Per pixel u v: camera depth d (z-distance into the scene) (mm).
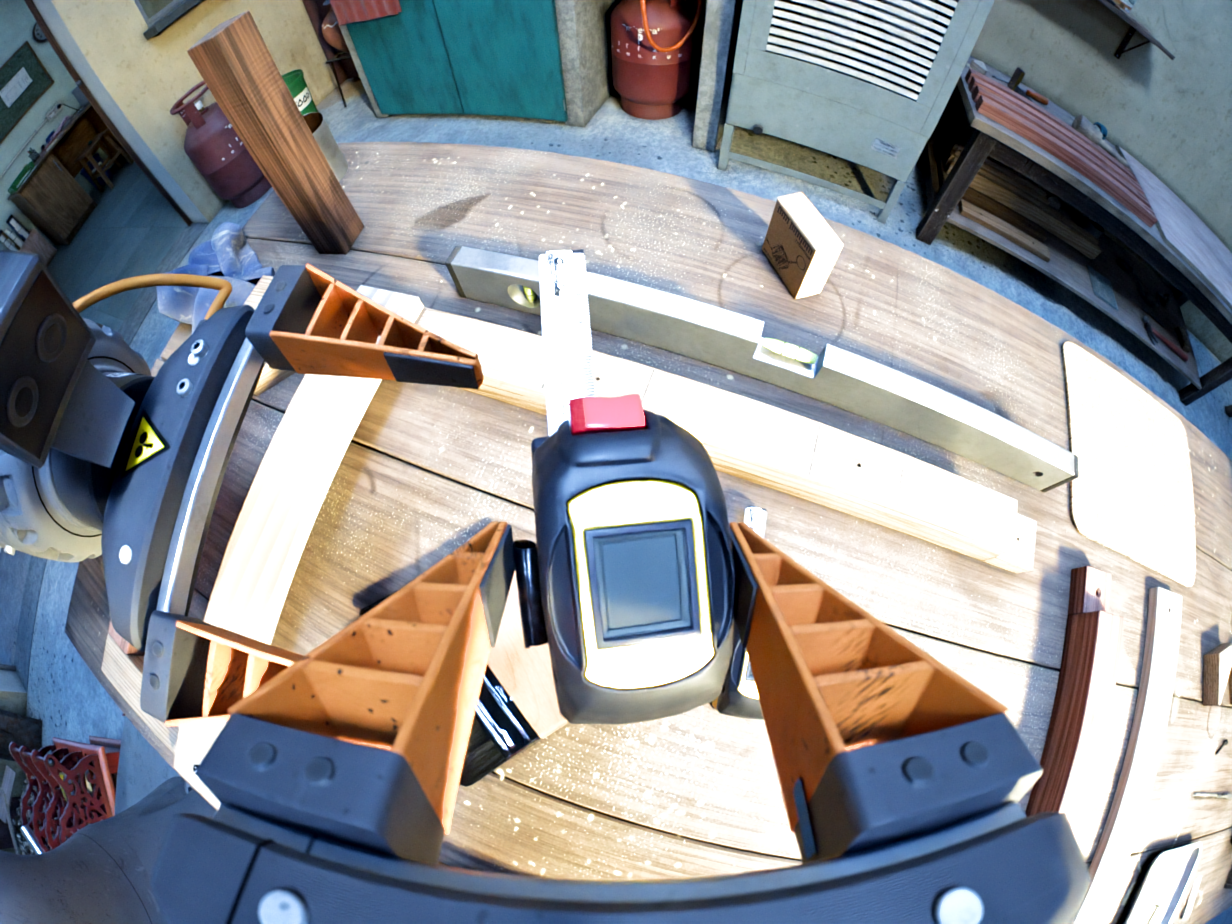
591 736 321
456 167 497
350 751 51
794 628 81
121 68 668
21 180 1093
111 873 157
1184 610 325
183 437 109
